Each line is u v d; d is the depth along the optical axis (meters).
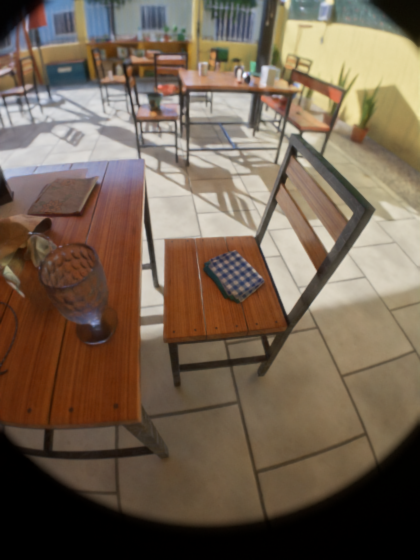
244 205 1.980
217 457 0.810
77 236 0.578
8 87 5.306
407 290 1.412
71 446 0.789
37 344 0.382
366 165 2.745
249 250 0.961
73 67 5.074
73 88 4.997
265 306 0.779
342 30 3.681
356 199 0.486
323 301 1.339
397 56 2.759
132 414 0.323
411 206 2.151
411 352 1.113
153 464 0.780
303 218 0.697
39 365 0.357
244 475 0.768
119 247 0.560
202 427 0.883
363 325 1.232
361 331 1.206
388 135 3.190
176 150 2.377
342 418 0.908
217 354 1.101
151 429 0.458
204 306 0.768
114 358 0.379
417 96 2.617
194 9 5.119
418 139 2.729
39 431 0.805
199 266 0.887
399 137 3.013
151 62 3.093
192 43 5.600
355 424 0.887
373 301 1.347
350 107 3.854
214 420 0.903
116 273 0.505
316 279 0.615
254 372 1.049
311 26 4.481
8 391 0.320
